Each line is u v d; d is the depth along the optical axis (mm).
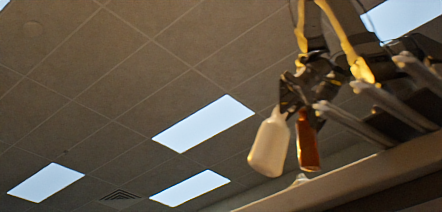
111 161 4581
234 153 4563
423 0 2994
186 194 5279
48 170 4655
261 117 4055
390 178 600
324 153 4649
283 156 890
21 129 4036
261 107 3928
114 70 3441
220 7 2975
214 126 4122
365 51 718
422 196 583
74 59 3320
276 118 954
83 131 4108
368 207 628
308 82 981
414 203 590
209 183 5071
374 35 737
